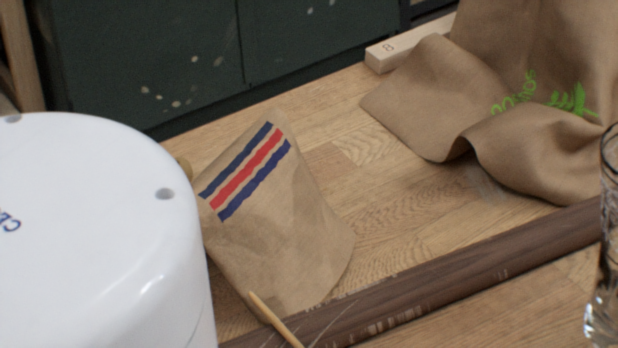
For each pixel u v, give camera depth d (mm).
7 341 387
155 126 2428
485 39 1036
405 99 1001
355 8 2492
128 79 2266
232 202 790
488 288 815
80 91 2221
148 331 411
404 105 992
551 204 885
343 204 904
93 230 430
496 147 873
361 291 775
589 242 831
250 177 807
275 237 801
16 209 444
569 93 951
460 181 916
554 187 868
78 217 437
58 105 2318
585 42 914
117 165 463
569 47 923
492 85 984
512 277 823
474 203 893
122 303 402
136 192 447
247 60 2391
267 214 801
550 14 942
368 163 945
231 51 2368
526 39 1010
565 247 819
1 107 2319
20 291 406
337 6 2463
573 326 779
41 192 452
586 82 906
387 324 775
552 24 941
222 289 836
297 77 2574
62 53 2163
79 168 463
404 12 2640
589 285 810
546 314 790
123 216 436
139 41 2241
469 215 882
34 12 2241
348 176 933
